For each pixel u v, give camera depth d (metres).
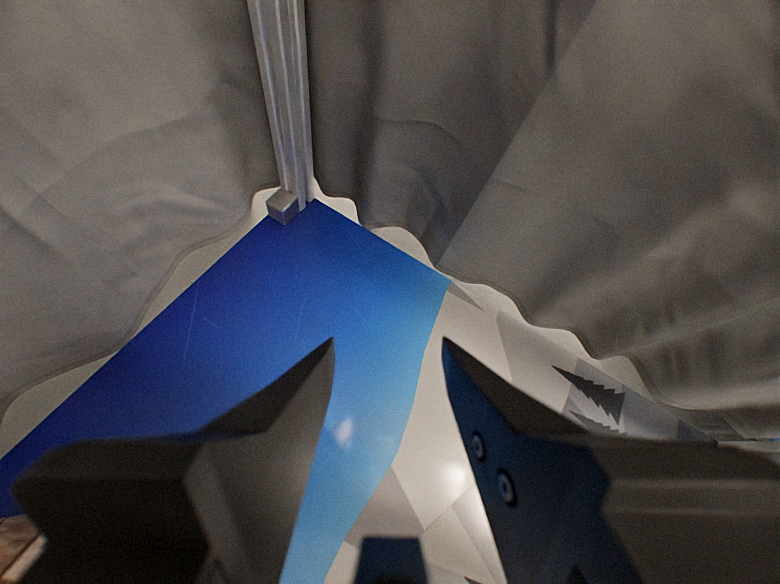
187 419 0.286
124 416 0.281
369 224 0.398
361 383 0.320
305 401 0.092
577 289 0.298
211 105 0.266
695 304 0.256
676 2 0.149
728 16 0.148
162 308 0.569
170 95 0.227
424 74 0.243
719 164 0.184
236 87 0.292
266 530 0.072
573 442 0.050
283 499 0.080
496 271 0.362
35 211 0.199
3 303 0.201
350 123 0.324
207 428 0.072
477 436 0.089
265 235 0.382
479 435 0.087
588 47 0.172
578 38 0.171
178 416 0.286
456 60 0.233
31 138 0.184
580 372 0.355
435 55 0.232
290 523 0.085
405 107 0.264
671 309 0.273
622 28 0.162
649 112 0.190
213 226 0.347
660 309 0.281
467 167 0.277
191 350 0.313
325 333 0.338
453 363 0.105
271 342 0.326
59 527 0.051
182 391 0.296
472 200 0.287
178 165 0.270
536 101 0.203
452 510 0.281
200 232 0.344
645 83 0.177
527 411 0.075
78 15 0.172
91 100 0.202
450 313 0.367
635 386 1.234
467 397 0.095
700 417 1.212
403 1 0.202
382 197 0.358
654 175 0.211
